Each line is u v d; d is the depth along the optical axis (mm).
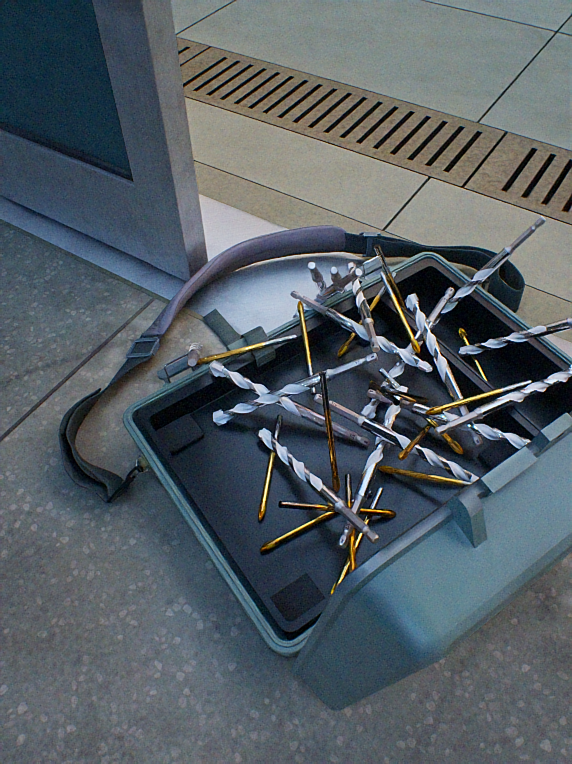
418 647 193
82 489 549
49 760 420
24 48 598
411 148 869
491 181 818
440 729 428
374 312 634
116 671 456
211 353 644
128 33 498
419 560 200
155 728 432
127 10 483
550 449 222
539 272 709
